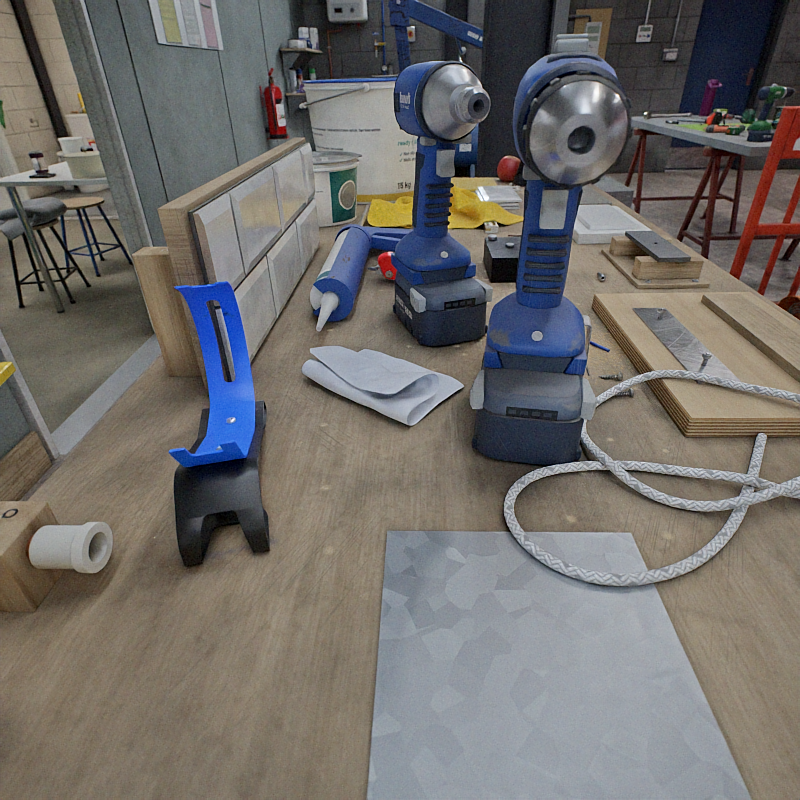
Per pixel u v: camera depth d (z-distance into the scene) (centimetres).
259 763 21.7
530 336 36.7
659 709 22.9
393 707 23.3
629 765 21.1
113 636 26.9
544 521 32.9
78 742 22.6
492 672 24.5
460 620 26.9
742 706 23.1
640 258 67.6
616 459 37.9
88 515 34.4
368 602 28.2
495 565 29.8
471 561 30.1
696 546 30.9
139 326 282.4
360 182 110.9
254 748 22.2
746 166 636.2
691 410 39.8
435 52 585.4
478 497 34.9
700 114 410.5
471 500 34.7
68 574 30.3
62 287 339.5
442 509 34.0
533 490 35.3
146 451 40.2
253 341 51.1
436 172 49.3
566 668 24.6
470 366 50.3
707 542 31.1
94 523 28.0
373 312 62.3
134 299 317.4
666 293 60.3
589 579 28.3
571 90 20.2
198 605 28.3
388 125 104.5
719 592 28.1
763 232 241.7
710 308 55.9
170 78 272.0
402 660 25.2
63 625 27.5
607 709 23.0
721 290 65.4
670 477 36.1
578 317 39.0
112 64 221.1
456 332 53.4
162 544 32.1
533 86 24.7
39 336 274.7
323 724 23.0
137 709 23.7
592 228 84.5
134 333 274.8
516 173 129.2
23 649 26.4
